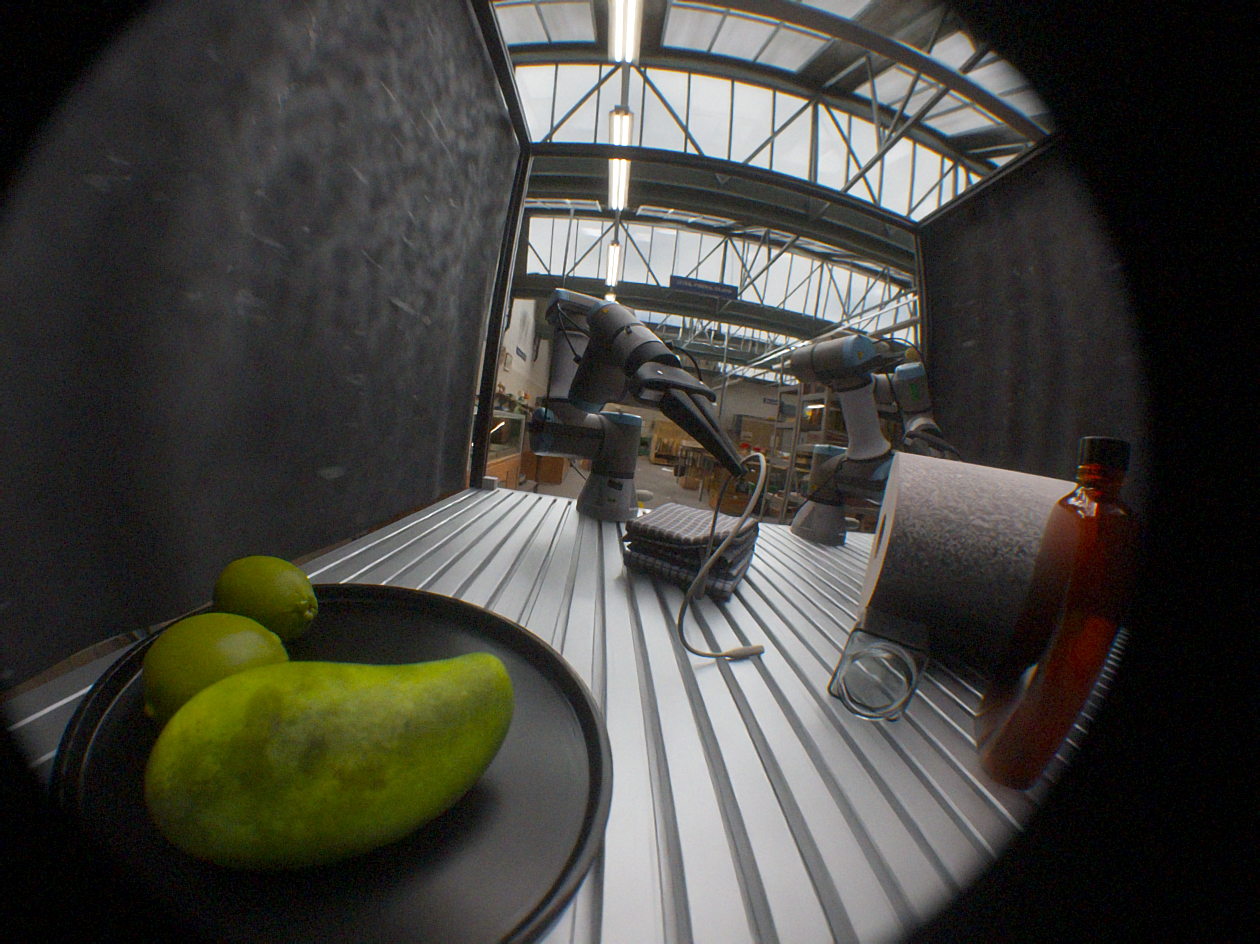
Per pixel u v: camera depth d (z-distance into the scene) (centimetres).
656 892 7.5
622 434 67.0
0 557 6.0
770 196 359.9
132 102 7.5
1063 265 24.1
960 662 18.6
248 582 15.8
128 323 12.6
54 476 9.5
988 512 17.6
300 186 23.2
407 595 26.6
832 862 7.1
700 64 286.4
